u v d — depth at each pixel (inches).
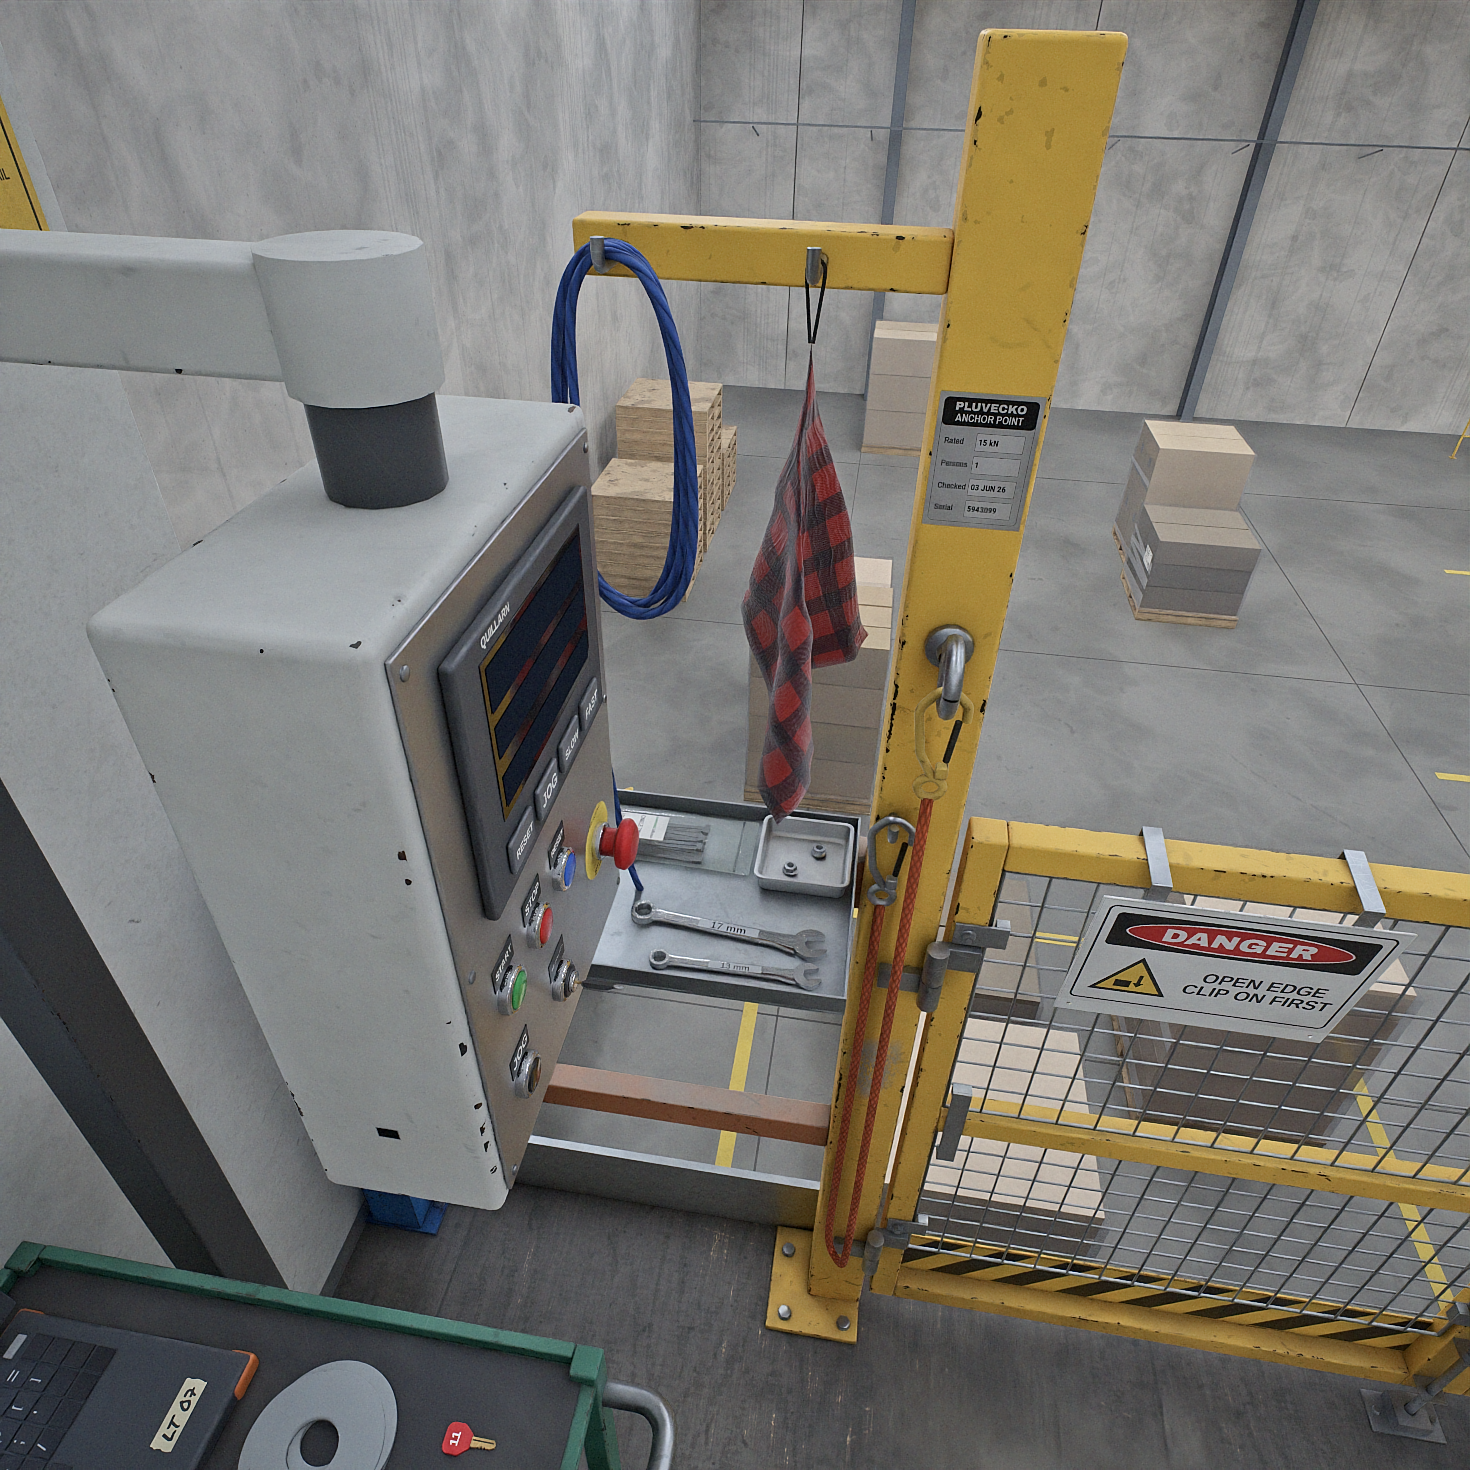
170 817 17.03
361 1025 19.93
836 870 43.42
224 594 15.41
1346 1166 48.89
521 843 20.45
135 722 15.72
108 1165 36.83
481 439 21.24
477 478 19.45
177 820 17.00
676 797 46.06
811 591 33.84
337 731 15.13
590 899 28.82
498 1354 32.45
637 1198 70.53
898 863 39.69
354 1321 33.13
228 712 15.26
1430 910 37.97
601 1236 68.93
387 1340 32.73
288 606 15.14
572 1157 68.52
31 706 36.20
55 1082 33.53
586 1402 31.45
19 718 35.74
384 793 15.82
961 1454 58.84
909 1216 57.52
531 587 19.76
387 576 16.01
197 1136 38.78
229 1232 41.71
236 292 16.26
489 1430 30.71
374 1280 66.24
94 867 40.17
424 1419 30.91
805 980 38.20
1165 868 38.35
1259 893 38.81
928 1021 47.27
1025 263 26.88
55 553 36.52
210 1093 49.66
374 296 15.92
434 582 16.32
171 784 16.47
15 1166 37.81
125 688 15.30
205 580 15.77
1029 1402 61.14
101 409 37.93
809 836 45.09
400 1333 32.98
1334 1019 42.16
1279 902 38.92
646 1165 67.57
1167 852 39.13
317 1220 62.30
